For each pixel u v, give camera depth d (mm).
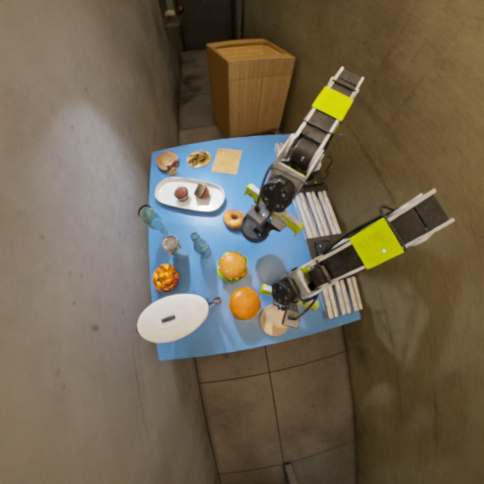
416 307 626
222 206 740
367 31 446
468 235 374
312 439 1050
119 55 517
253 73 1075
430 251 541
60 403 219
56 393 220
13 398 139
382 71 497
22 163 213
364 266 297
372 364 931
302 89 1177
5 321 168
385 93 539
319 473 943
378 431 784
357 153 855
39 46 168
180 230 710
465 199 364
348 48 598
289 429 1084
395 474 541
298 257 682
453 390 389
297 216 730
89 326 368
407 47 337
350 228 1074
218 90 1369
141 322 367
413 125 478
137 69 722
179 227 713
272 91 1278
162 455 465
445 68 260
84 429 242
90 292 398
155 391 593
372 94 608
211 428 1090
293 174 312
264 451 1031
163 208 737
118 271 547
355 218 1007
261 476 957
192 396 986
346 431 1053
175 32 1957
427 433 447
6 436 101
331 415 1105
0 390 125
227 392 1176
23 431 129
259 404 1149
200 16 2056
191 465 637
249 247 692
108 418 322
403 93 458
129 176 687
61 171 321
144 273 740
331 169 1143
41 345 225
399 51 376
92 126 426
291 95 1379
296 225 423
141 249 744
